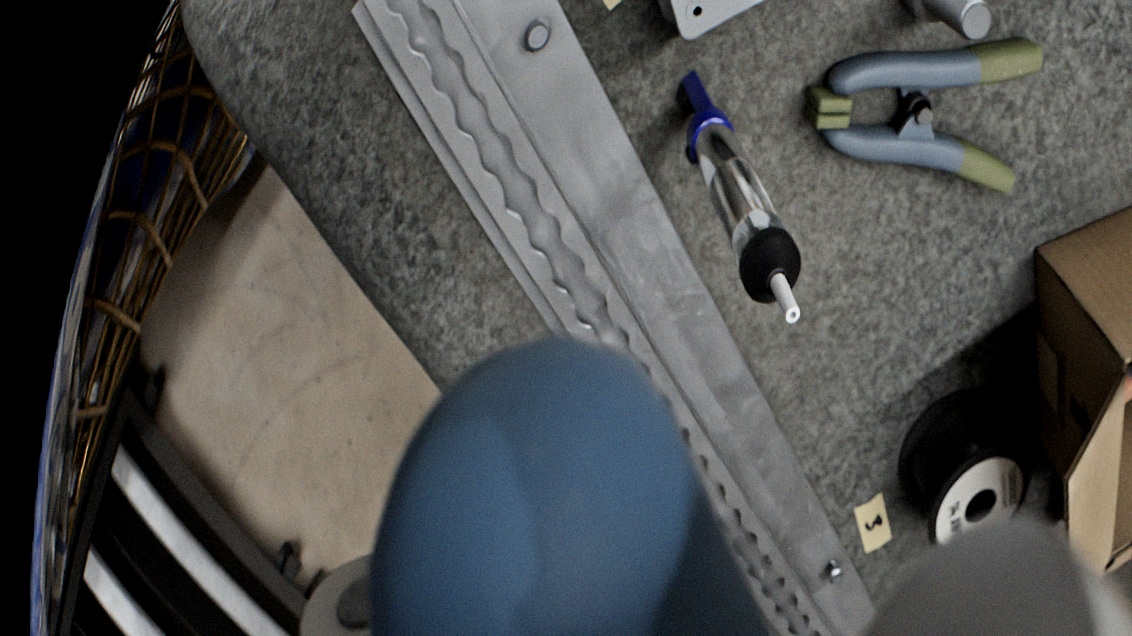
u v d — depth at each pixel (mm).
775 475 535
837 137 371
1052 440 620
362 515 1136
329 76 207
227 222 620
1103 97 446
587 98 305
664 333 420
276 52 171
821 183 409
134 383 573
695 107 307
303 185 235
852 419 540
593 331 385
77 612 337
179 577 651
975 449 556
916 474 590
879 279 473
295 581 1101
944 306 512
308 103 205
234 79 159
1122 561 643
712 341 441
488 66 256
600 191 342
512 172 307
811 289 455
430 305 324
